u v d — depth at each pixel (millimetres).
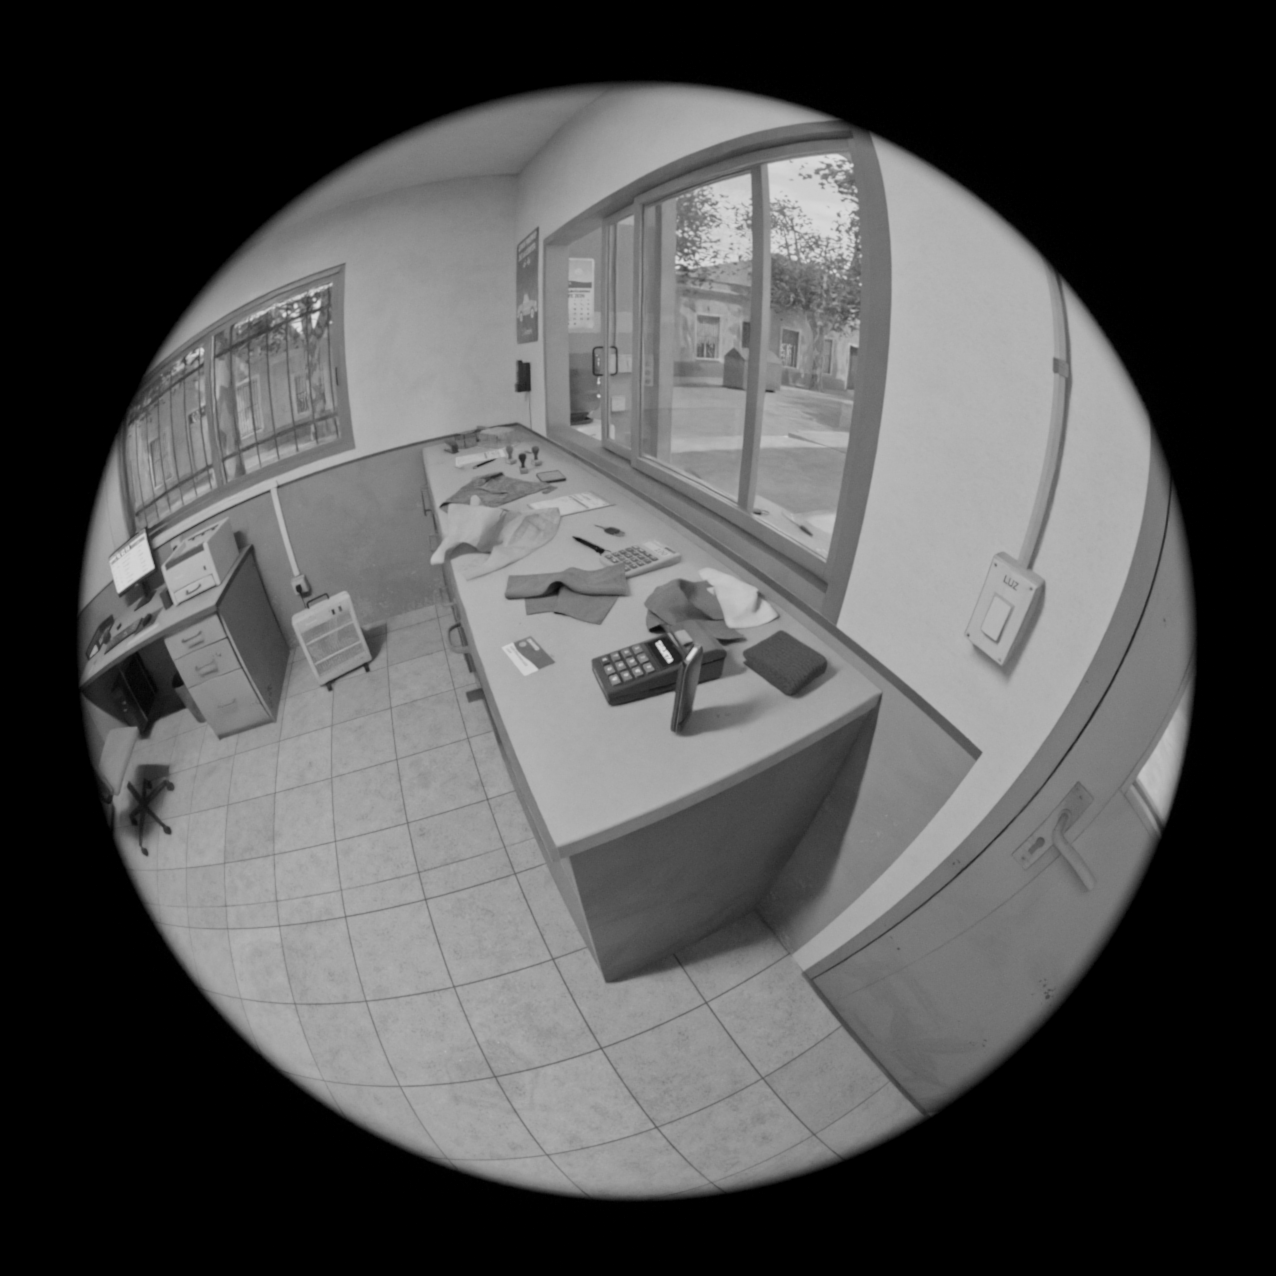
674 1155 524
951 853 549
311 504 1898
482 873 1317
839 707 625
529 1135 568
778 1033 872
